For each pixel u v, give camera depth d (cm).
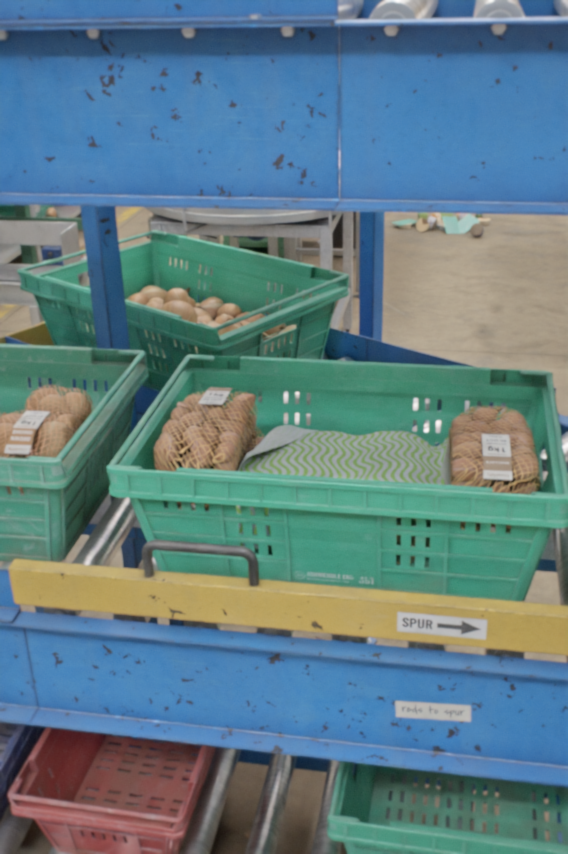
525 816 173.3
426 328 463.3
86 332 205.6
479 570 130.0
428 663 125.3
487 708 130.4
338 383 159.9
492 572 129.8
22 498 137.5
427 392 157.7
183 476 127.5
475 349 438.3
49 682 142.5
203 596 126.9
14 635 139.7
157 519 134.4
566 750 131.1
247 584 125.9
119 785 181.9
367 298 239.5
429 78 97.0
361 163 101.8
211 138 103.4
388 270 545.7
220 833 203.3
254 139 102.7
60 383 169.3
